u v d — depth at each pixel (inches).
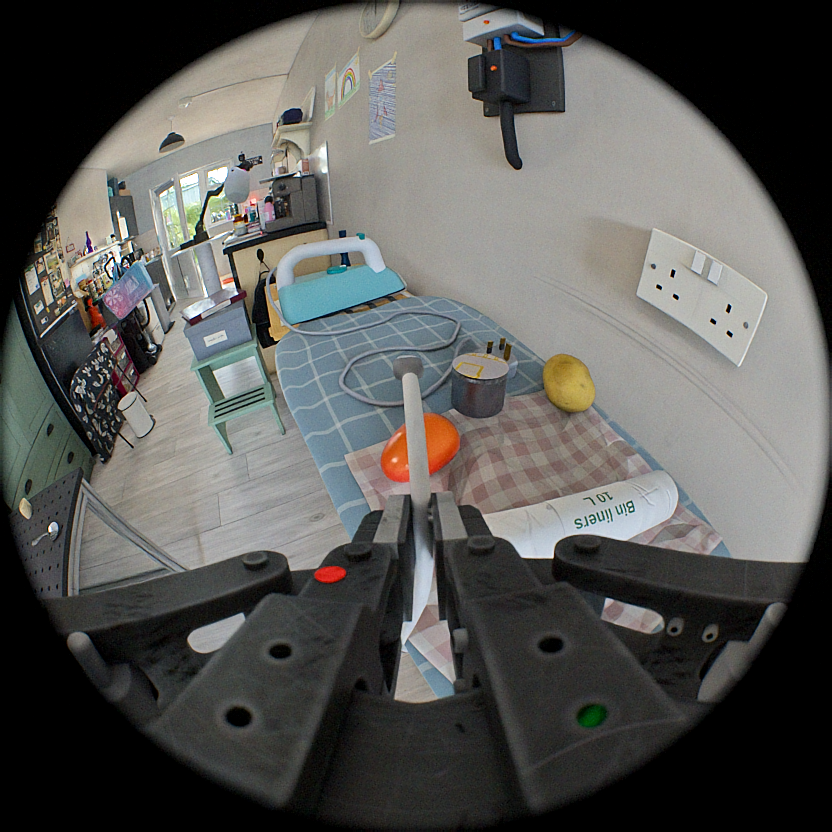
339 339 18.02
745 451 7.35
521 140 11.86
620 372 13.72
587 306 14.20
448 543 2.23
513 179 14.24
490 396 11.73
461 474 10.74
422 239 26.62
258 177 120.80
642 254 9.77
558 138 9.83
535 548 6.65
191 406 65.38
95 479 45.39
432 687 5.71
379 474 10.69
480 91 9.24
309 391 14.34
